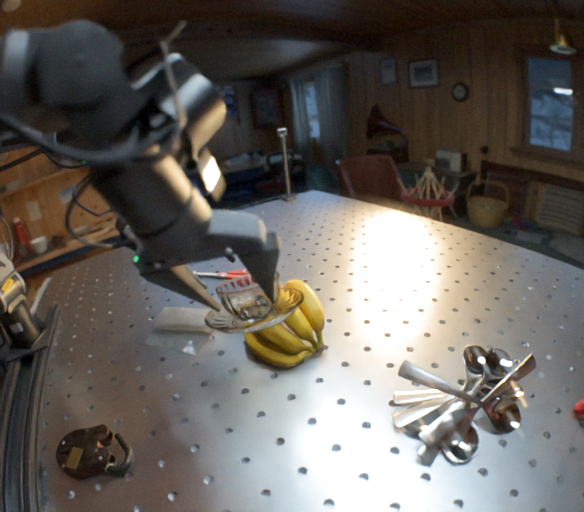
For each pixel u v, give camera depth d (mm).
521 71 1638
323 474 268
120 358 462
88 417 335
